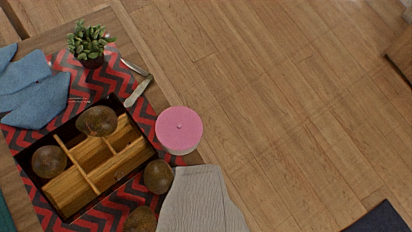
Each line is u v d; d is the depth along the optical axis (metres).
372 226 1.611
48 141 0.819
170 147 0.862
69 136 0.869
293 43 1.963
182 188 0.871
